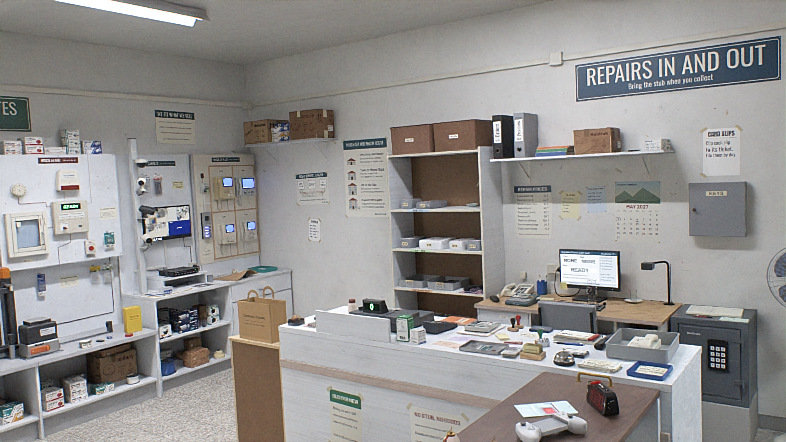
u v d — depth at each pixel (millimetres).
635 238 4312
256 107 6411
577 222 4544
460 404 2751
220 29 4898
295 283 6298
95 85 5181
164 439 4218
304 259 6195
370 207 5651
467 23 4925
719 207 3927
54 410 4423
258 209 6525
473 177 5000
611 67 4307
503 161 4846
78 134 4946
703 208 3982
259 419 3596
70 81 5015
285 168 6242
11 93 4662
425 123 5233
